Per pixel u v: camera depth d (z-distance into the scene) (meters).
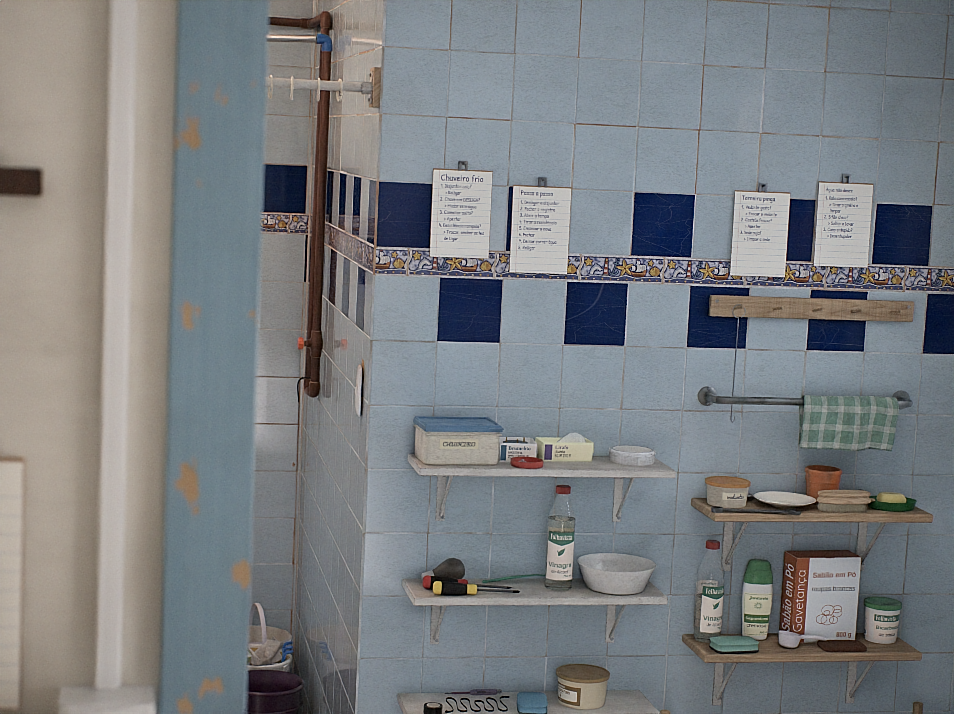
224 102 1.384
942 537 4.430
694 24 4.140
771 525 4.338
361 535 4.191
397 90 4.028
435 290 4.104
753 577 4.280
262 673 5.217
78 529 1.417
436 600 4.012
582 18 4.088
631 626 4.302
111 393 1.397
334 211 4.897
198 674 1.438
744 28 4.164
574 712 4.129
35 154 1.373
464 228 4.090
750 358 4.272
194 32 1.373
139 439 1.417
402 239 4.074
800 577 4.273
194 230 1.392
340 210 4.762
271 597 5.697
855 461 4.359
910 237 4.311
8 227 1.376
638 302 4.201
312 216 5.125
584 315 4.180
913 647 4.305
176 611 1.428
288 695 5.037
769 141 4.211
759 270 4.239
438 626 4.154
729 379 4.269
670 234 4.194
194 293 1.398
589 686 4.142
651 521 4.277
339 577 4.592
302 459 5.612
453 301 4.115
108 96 1.368
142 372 1.410
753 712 4.393
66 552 1.417
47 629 1.422
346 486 4.495
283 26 5.474
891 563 4.412
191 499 1.419
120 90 1.368
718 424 4.278
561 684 4.171
